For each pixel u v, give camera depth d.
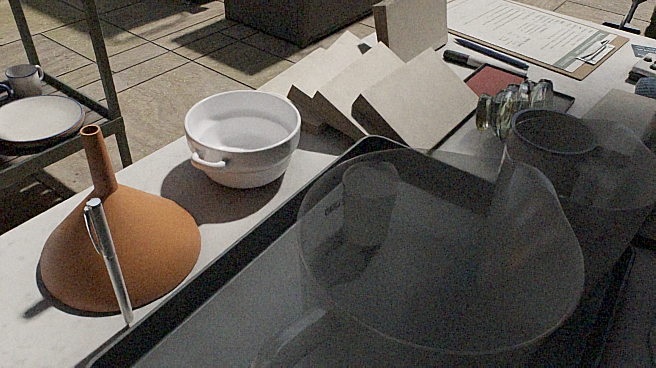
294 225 0.535
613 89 0.771
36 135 1.458
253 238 0.487
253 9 2.638
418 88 0.685
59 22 2.660
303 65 0.764
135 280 0.448
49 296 0.458
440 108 0.685
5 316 0.440
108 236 0.369
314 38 2.598
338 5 2.650
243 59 2.443
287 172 0.609
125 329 0.436
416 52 0.833
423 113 0.665
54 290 0.450
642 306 0.481
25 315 0.442
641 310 0.477
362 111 0.642
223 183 0.566
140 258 0.452
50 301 0.454
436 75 0.716
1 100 1.586
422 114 0.663
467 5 1.044
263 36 2.649
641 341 0.451
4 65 2.288
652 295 0.492
